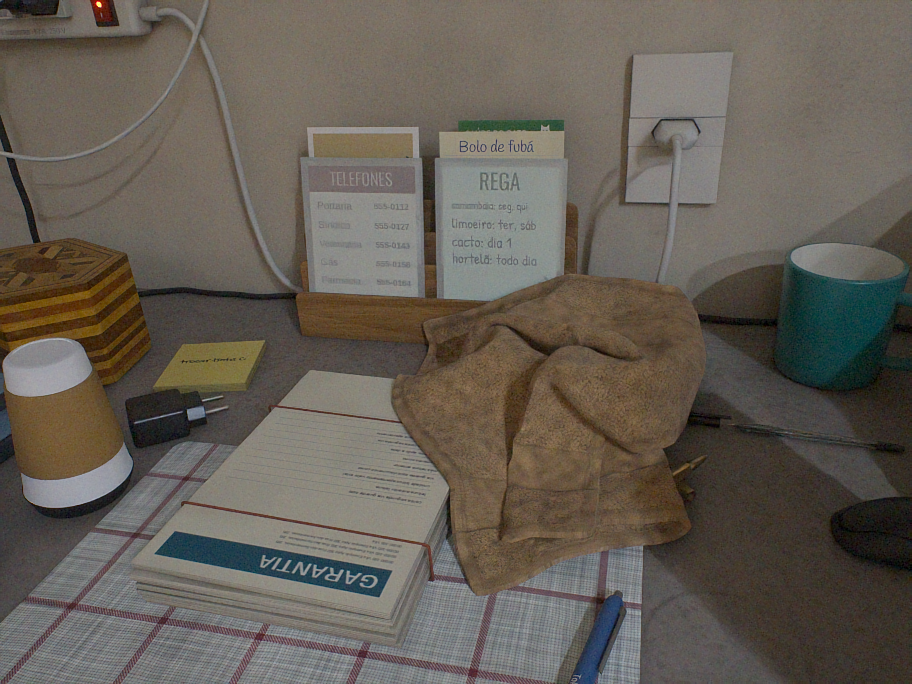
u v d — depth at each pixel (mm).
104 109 736
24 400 441
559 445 472
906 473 476
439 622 386
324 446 483
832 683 346
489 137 619
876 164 595
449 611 392
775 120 597
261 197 739
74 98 738
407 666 363
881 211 610
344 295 665
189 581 389
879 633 369
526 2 601
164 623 396
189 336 710
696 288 676
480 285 644
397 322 665
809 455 497
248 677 363
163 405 550
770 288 660
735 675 352
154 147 742
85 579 428
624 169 643
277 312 748
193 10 669
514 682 352
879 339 542
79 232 812
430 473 451
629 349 475
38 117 758
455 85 644
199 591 387
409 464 460
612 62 606
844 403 549
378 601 364
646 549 428
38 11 643
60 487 465
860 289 519
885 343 549
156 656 377
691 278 673
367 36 643
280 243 758
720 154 610
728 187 629
